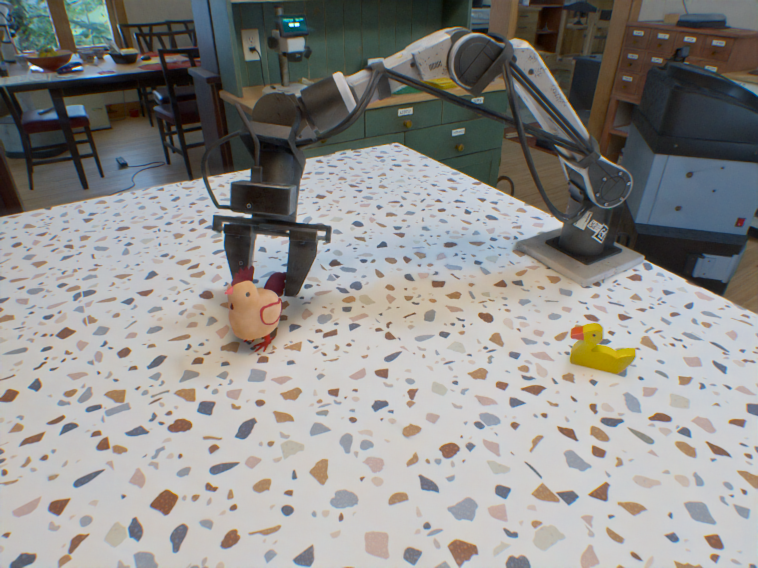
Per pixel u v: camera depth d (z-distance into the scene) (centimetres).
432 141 210.6
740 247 174.9
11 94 347.9
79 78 307.4
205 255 82.5
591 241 77.8
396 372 58.9
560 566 39.6
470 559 40.1
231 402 54.6
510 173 379.2
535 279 76.6
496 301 71.5
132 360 60.3
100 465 47.4
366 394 55.8
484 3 653.7
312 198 103.0
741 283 247.8
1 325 66.0
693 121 167.7
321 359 60.8
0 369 58.7
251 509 43.8
